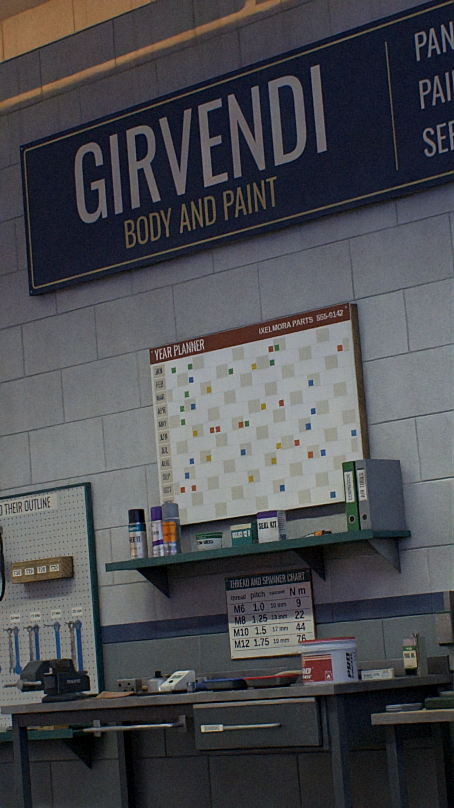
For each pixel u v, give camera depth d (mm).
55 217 8094
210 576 7499
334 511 7095
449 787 6648
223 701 6805
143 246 7737
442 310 6800
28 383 8249
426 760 6775
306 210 7168
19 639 8194
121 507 7843
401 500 6857
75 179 8020
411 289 6895
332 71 7109
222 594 7453
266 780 7268
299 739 6370
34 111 8288
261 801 7281
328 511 7114
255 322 7390
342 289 7108
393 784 6267
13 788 8219
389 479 6829
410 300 6896
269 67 7318
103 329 7952
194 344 7545
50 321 8171
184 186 7596
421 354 6854
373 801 6925
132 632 7774
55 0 8225
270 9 7398
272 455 7252
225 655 7430
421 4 6844
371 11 7065
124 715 6962
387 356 6957
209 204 7501
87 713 7091
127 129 7823
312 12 7255
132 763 7712
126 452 7835
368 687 6398
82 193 7988
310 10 7263
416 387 6863
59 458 8102
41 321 8209
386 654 6909
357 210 7074
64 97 8163
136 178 7778
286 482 7201
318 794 7096
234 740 6563
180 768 7569
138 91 7865
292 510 7230
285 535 7112
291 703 6399
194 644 7542
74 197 8020
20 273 8311
